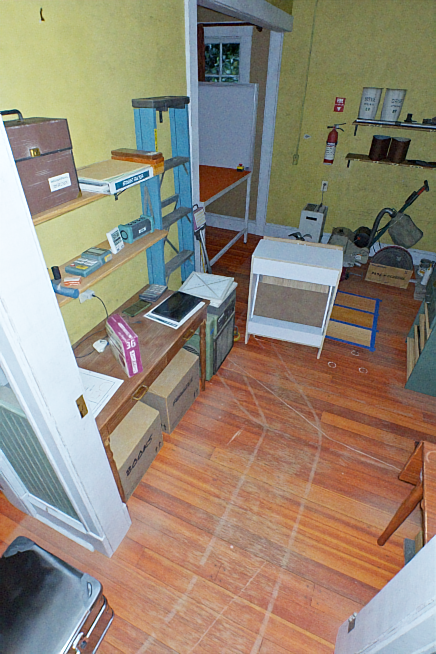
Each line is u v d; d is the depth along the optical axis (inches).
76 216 58.22
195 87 79.77
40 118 42.87
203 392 93.81
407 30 117.38
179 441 81.32
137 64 61.64
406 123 123.53
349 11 120.82
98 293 68.72
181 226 89.21
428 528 38.91
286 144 154.34
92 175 50.58
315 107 141.89
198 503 69.67
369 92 125.31
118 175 51.17
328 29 126.09
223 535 64.86
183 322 70.38
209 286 89.11
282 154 157.37
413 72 123.06
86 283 53.03
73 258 59.84
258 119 153.28
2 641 41.34
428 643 30.65
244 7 90.70
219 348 94.88
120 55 57.39
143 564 60.60
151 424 71.25
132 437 67.52
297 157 155.41
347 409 89.97
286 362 104.08
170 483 72.96
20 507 65.84
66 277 52.80
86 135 55.53
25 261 29.80
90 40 51.14
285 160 158.28
